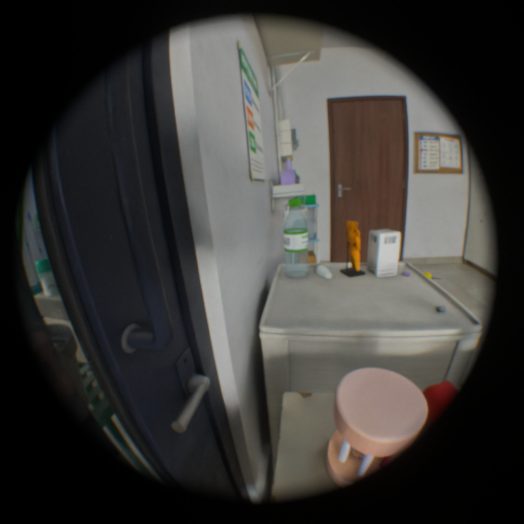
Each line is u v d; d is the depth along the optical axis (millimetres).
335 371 380
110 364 150
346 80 2218
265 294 649
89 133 129
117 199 158
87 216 132
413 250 2640
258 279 545
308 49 858
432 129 2173
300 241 563
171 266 230
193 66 210
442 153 2220
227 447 343
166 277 220
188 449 234
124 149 114
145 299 140
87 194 131
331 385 392
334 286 525
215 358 318
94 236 137
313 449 195
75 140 119
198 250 269
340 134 2421
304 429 218
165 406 202
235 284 348
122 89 106
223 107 310
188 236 252
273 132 1076
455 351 315
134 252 130
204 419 285
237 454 393
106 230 148
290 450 197
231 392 335
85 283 130
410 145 2291
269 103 955
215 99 277
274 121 1167
